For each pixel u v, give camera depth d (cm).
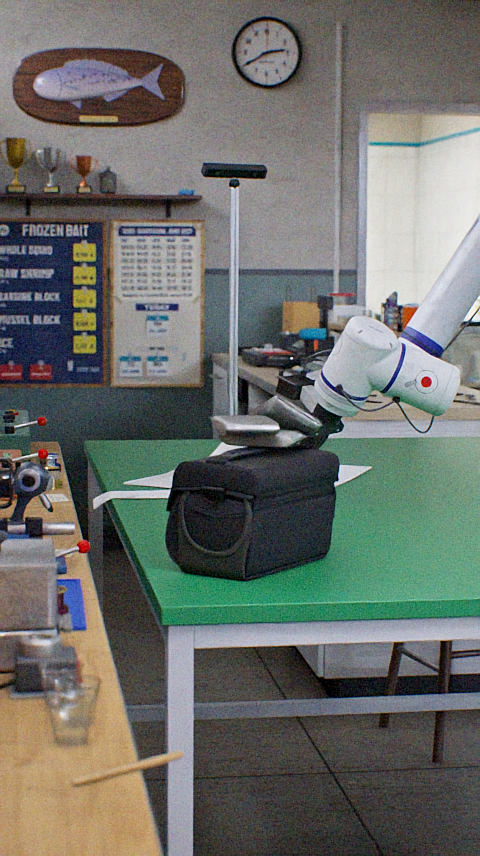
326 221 736.1
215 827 380.0
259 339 737.5
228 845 368.3
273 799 400.0
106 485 321.7
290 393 297.6
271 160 729.3
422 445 393.5
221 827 380.0
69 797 138.7
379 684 484.2
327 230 736.6
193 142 723.2
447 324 300.6
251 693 497.0
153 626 585.5
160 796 401.5
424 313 301.3
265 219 731.9
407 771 422.5
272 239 733.3
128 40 714.0
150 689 500.6
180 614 212.1
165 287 727.6
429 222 1029.8
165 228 724.7
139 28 714.2
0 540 184.5
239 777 416.7
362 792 405.6
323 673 481.6
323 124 731.0
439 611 217.7
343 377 287.0
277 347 739.2
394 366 285.8
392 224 1057.1
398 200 1055.9
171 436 736.5
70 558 247.7
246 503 225.9
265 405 240.7
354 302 723.4
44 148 702.8
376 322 289.5
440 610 217.7
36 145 713.2
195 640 213.9
